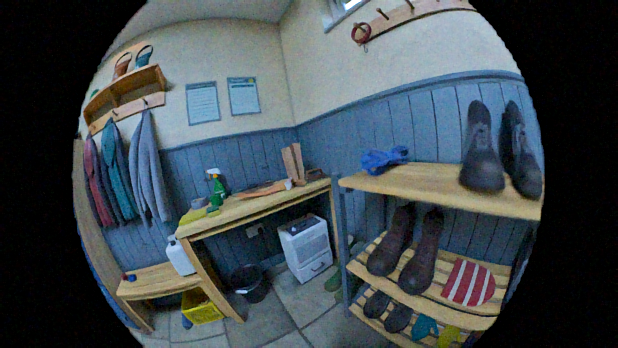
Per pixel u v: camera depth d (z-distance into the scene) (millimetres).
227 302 613
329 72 771
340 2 608
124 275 377
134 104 515
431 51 321
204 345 417
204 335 499
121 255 462
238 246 1050
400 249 500
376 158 385
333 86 784
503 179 122
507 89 125
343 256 533
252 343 519
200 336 479
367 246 643
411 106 473
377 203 745
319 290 916
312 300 838
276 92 1129
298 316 723
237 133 979
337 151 908
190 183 835
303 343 530
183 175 804
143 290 383
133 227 575
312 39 777
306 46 846
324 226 1025
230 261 1013
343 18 533
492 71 149
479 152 194
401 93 484
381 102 576
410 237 533
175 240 634
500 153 226
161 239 709
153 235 673
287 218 1286
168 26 481
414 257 396
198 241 873
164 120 692
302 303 823
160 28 438
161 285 482
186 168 813
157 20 331
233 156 992
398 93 493
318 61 810
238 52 898
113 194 433
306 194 872
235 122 980
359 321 615
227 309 609
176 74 674
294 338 567
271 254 1220
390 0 310
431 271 330
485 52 138
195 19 604
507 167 168
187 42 647
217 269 952
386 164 450
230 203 797
